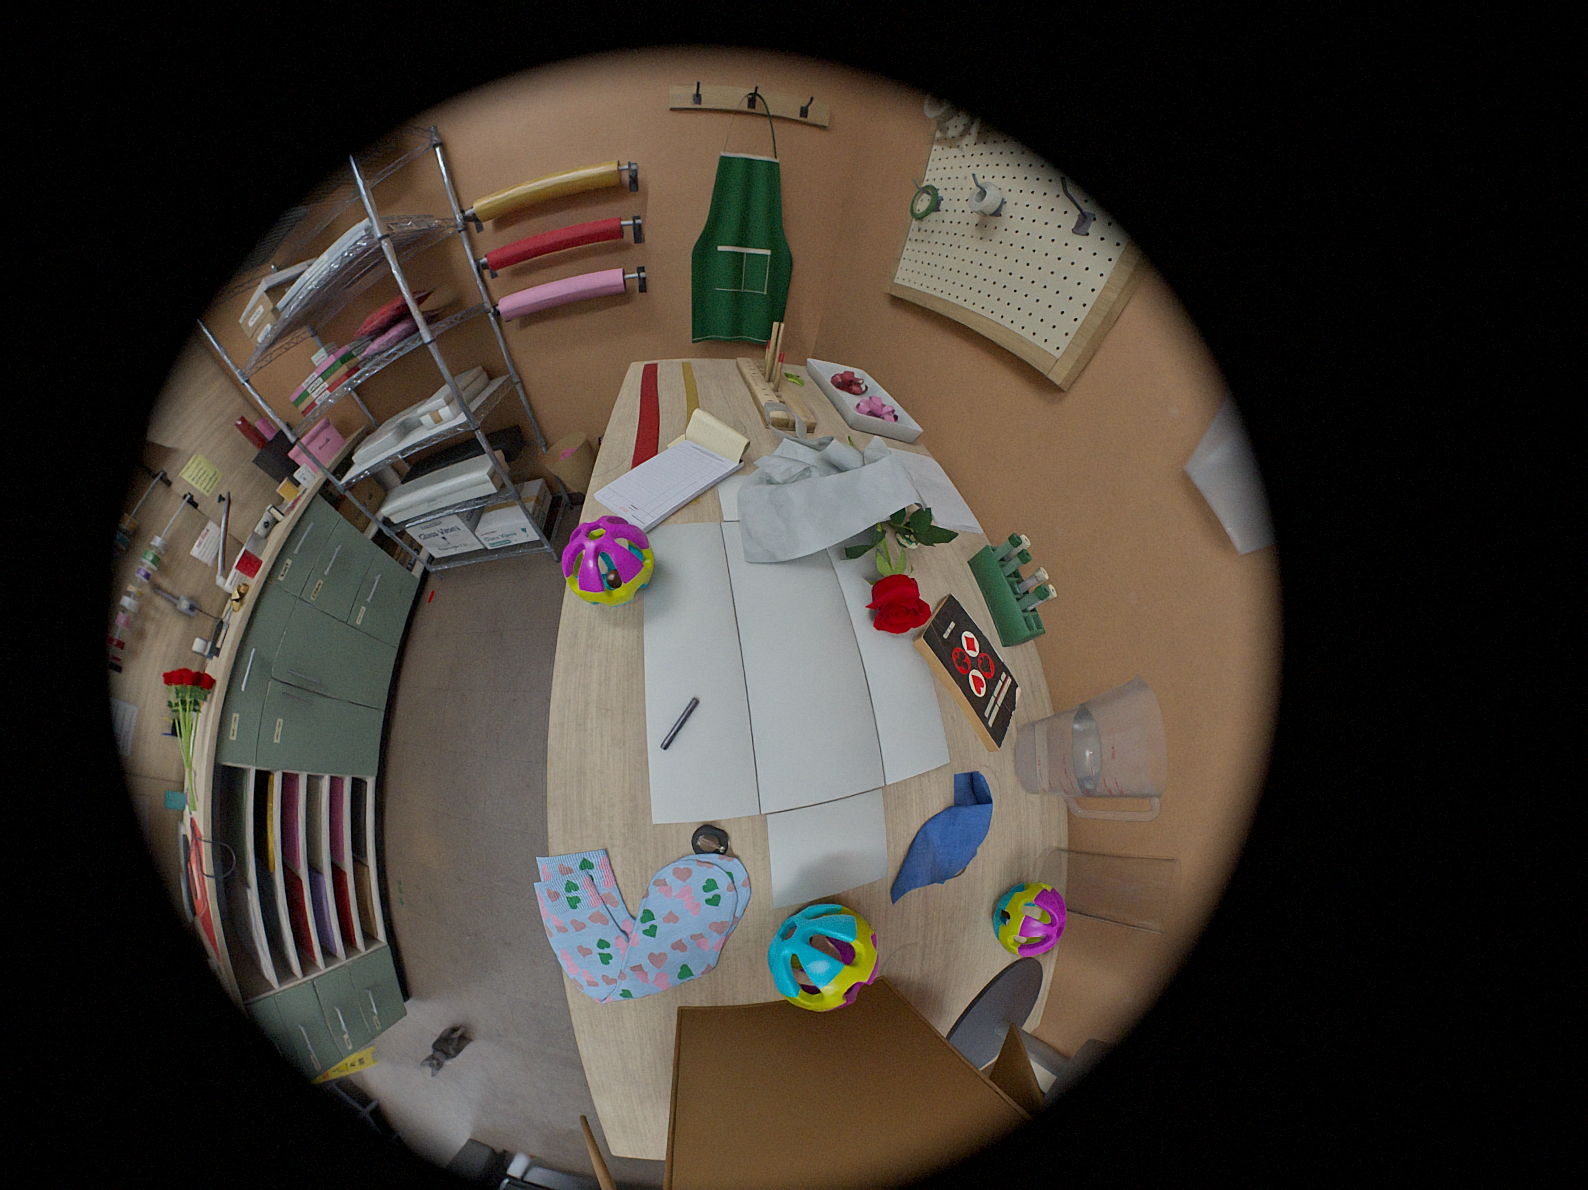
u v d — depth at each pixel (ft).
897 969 0.433
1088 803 0.467
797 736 0.749
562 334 2.253
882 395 1.545
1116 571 0.431
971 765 0.685
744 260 1.553
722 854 0.619
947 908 0.499
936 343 0.997
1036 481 0.744
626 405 1.462
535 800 3.155
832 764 0.715
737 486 1.117
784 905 0.565
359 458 1.939
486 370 2.397
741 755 0.729
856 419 1.308
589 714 0.779
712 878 0.595
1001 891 0.479
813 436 1.328
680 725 0.744
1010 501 0.933
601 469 1.189
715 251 1.468
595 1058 0.313
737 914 0.559
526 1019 1.673
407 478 2.967
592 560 0.681
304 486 1.776
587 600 0.769
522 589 4.372
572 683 0.812
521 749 3.408
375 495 3.089
